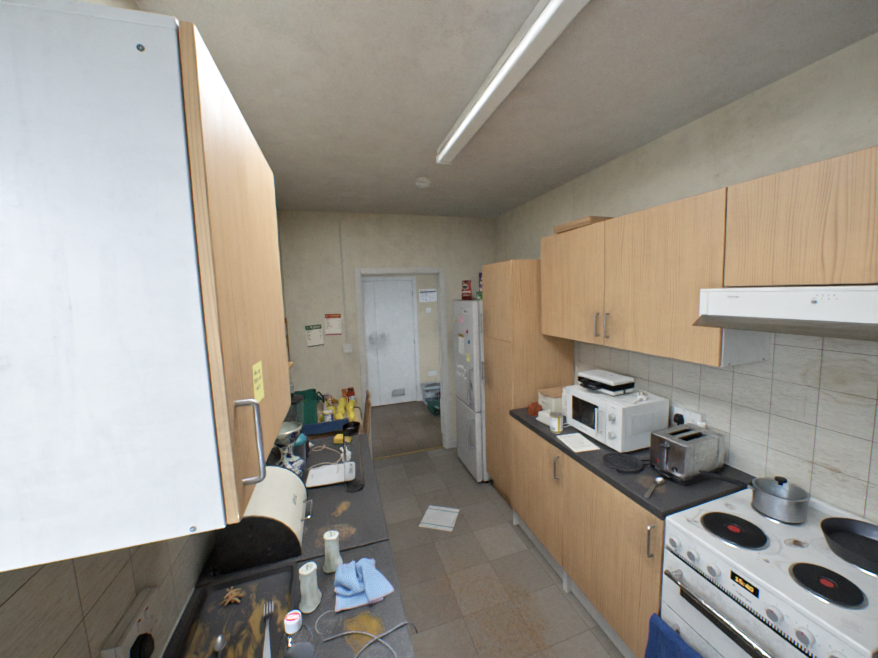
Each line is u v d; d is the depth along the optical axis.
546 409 2.385
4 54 0.370
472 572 2.114
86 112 0.399
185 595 0.953
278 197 2.713
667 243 1.491
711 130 1.575
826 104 1.193
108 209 0.414
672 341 1.497
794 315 0.974
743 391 1.518
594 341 1.964
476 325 2.917
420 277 5.403
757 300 1.061
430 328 5.525
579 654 1.604
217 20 0.957
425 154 1.973
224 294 0.492
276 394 0.824
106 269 0.418
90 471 0.429
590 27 1.035
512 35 1.061
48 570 0.527
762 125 1.383
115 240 0.418
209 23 0.966
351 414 2.761
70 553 0.428
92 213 0.409
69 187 0.400
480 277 3.387
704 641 1.146
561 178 2.481
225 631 0.862
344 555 1.120
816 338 1.266
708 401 1.671
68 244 0.404
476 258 3.759
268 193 0.884
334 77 1.240
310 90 1.313
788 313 0.987
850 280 0.952
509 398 2.516
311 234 3.202
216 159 0.490
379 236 3.404
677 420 1.776
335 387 3.387
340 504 1.398
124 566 0.708
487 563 2.181
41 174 0.390
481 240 3.760
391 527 2.552
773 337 1.398
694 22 1.021
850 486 1.196
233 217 0.559
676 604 1.244
